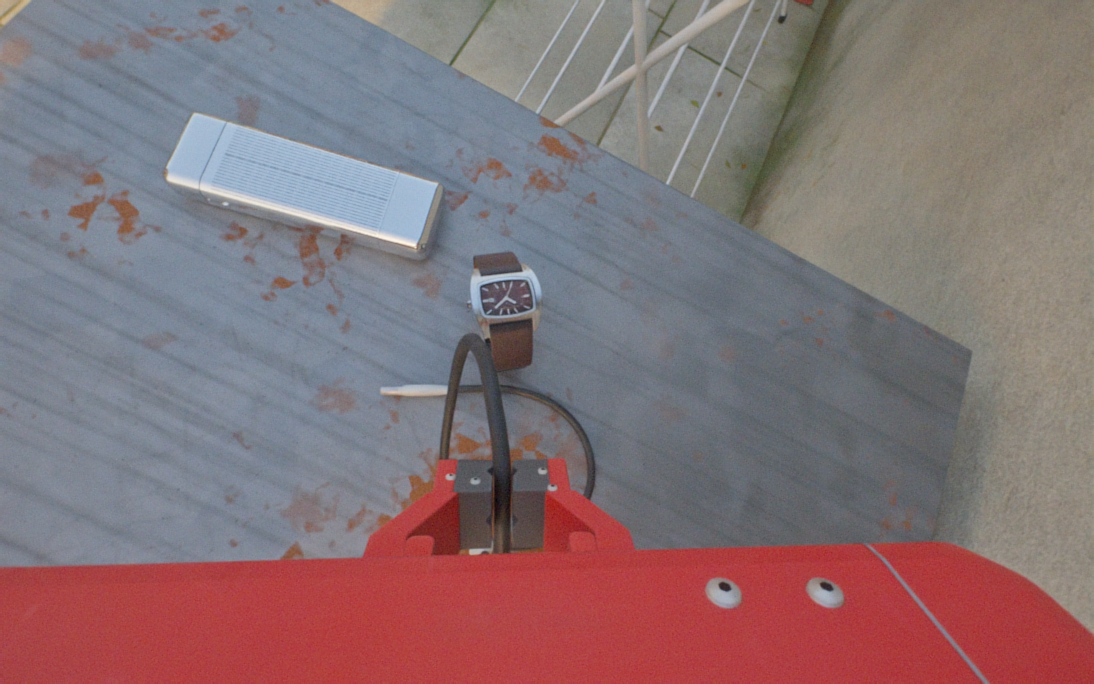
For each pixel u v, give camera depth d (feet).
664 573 0.317
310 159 1.074
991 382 1.453
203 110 1.140
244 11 1.214
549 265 1.209
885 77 3.092
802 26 5.099
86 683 0.241
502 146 1.259
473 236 1.190
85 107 1.093
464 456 1.073
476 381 1.114
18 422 0.940
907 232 2.151
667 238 1.286
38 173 1.045
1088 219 1.419
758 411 1.223
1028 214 1.616
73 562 0.907
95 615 0.274
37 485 0.923
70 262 1.018
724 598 0.296
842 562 0.331
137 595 0.286
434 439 1.070
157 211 1.072
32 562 0.896
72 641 0.260
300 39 1.224
